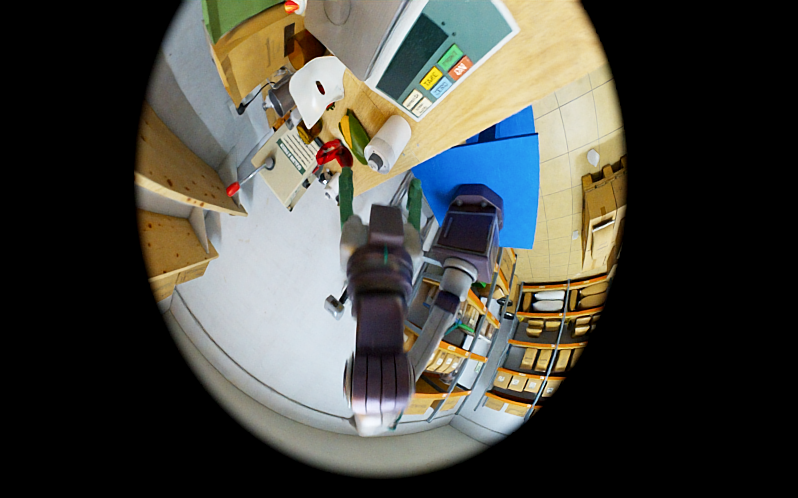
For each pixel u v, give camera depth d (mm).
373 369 74
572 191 695
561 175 744
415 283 1262
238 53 202
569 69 87
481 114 240
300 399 589
